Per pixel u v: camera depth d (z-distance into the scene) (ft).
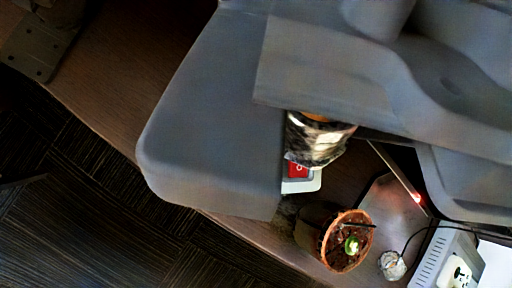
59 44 0.773
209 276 2.917
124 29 0.898
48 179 2.205
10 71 2.009
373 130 0.389
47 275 2.179
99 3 0.826
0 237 2.004
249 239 1.133
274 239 1.178
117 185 2.512
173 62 0.983
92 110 0.870
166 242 2.721
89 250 2.378
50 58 0.763
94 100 0.871
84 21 0.804
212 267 2.930
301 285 3.433
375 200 1.428
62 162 2.268
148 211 2.644
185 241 2.804
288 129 0.434
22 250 2.084
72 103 0.836
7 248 2.029
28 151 2.112
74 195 2.324
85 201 2.373
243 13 0.191
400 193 1.524
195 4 1.003
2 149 2.006
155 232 2.674
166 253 2.721
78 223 2.337
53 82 0.800
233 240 3.023
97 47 0.861
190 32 1.003
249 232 1.130
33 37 0.732
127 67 0.915
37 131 2.147
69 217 2.297
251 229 1.133
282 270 3.299
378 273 1.492
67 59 0.816
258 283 3.170
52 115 2.209
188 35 1.000
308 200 1.241
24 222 2.096
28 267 2.104
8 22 0.721
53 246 2.215
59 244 2.243
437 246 1.637
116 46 0.891
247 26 0.176
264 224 1.156
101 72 0.875
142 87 0.942
